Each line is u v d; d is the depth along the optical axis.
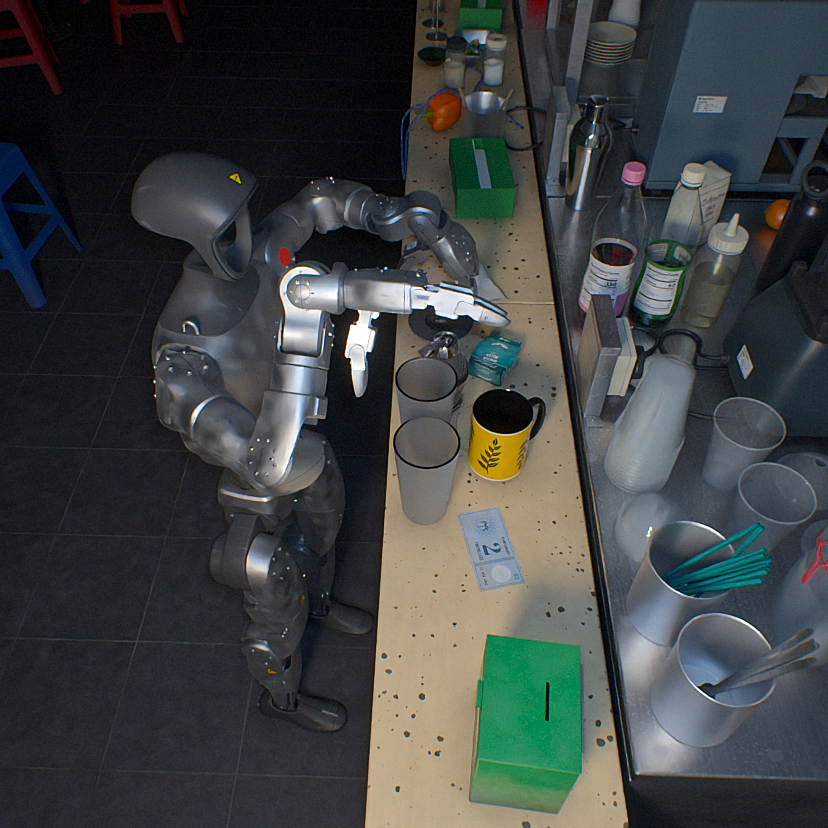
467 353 1.327
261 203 3.110
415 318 1.335
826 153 2.443
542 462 1.171
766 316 1.152
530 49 2.079
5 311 2.665
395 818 0.843
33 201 3.107
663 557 0.982
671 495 1.108
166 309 0.969
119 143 3.410
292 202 1.172
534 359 1.318
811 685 0.925
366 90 3.757
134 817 1.614
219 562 1.235
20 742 1.712
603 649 0.975
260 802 1.635
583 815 0.846
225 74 3.857
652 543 0.929
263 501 1.227
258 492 1.234
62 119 3.546
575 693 0.784
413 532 1.086
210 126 3.515
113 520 2.101
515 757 0.743
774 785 0.872
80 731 1.729
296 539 1.609
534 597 1.021
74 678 1.809
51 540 2.058
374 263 2.858
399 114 3.603
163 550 2.040
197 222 0.842
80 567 2.005
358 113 3.606
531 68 2.004
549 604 1.014
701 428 1.192
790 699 0.913
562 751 0.747
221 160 0.865
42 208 2.774
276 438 0.794
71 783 1.657
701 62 1.408
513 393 1.106
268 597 1.252
